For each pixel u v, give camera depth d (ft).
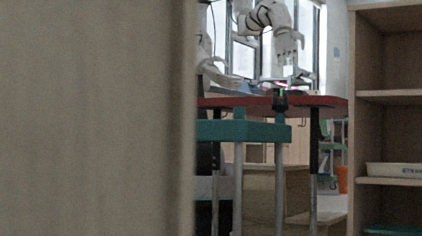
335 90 28.322
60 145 1.047
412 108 6.982
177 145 1.357
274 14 7.269
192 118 1.391
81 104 1.096
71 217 1.071
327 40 27.248
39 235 1.001
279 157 5.939
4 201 0.935
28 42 0.981
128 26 1.225
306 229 6.996
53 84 1.032
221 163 8.264
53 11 1.032
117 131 1.192
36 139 0.996
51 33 1.028
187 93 1.371
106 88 1.161
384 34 7.180
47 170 1.018
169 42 1.365
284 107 5.862
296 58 7.002
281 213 5.924
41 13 1.007
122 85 1.207
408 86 7.016
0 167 0.928
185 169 1.362
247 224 7.316
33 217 0.989
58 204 1.042
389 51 7.142
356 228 6.077
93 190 1.126
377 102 6.728
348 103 6.685
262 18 7.406
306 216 7.299
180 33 1.368
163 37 1.342
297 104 6.328
